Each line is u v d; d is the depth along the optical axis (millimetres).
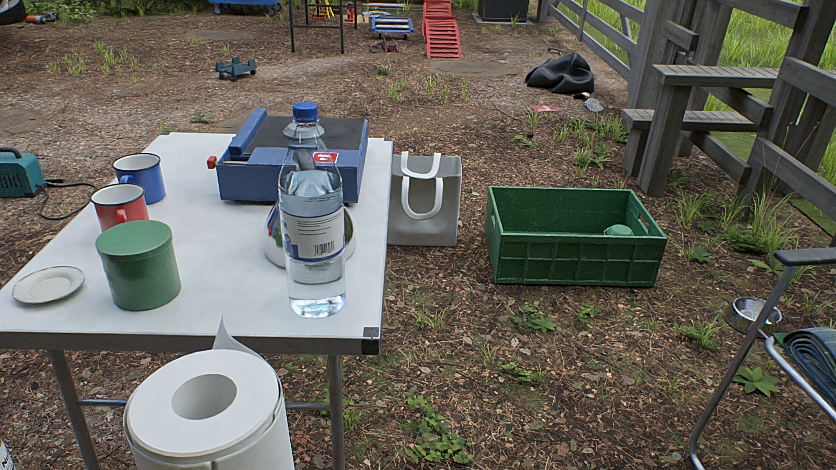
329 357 943
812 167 2825
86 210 1145
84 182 2801
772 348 1272
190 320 868
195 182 1267
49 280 934
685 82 2592
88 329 843
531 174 3071
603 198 2445
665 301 2134
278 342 849
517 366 1816
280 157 1168
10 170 2596
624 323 2018
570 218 2493
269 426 441
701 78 2583
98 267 978
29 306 884
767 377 1788
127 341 846
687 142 3308
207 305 900
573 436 1589
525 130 3637
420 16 6825
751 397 1736
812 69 2201
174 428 421
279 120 1404
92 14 6308
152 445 407
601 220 2499
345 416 1593
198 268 985
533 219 2494
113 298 887
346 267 1003
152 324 857
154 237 871
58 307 884
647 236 2102
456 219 2346
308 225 791
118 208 1010
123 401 990
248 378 465
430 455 1468
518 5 6538
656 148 2791
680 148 3327
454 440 1546
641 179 2958
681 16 3343
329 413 1622
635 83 3860
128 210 1021
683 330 1926
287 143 1280
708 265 2358
